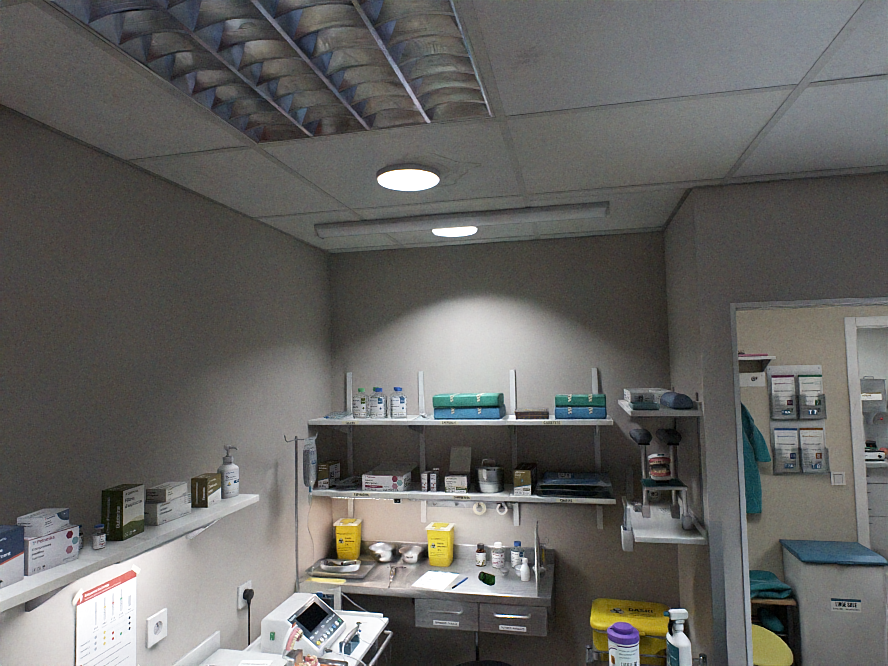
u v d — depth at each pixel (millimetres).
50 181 1434
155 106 1329
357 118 1418
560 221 2494
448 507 2873
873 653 3142
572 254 2812
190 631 1887
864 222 1919
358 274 3048
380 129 1483
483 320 2889
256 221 2372
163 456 1795
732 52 1146
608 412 2733
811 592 3223
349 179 1879
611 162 1770
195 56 1192
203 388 2001
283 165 1728
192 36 1052
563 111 1398
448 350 2919
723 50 1138
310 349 2822
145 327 1739
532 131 1521
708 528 1975
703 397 1997
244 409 2243
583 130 1521
